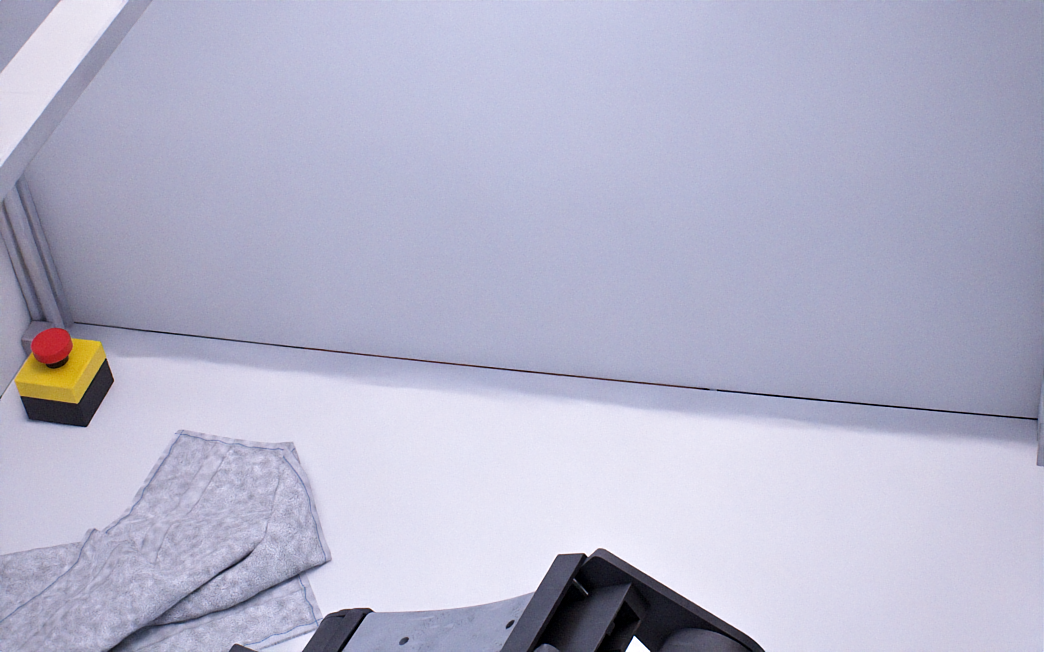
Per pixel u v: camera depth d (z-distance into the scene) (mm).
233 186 1672
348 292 1720
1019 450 1575
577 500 1587
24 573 1561
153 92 1624
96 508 1636
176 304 1793
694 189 1538
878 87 1427
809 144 1479
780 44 1426
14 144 743
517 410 1685
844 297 1571
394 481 1628
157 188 1699
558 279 1642
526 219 1607
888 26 1390
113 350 1810
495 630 977
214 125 1631
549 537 1556
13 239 1755
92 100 1650
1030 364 1564
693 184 1535
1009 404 1600
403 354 1754
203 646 1490
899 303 1559
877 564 1492
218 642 1492
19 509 1643
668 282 1611
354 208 1650
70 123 1675
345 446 1670
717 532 1540
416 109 1560
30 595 1541
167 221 1723
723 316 1620
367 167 1616
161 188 1697
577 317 1665
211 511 1610
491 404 1695
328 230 1676
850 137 1464
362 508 1605
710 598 1484
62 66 787
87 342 1740
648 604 957
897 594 1464
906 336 1580
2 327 1766
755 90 1459
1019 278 1509
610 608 944
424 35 1509
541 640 960
